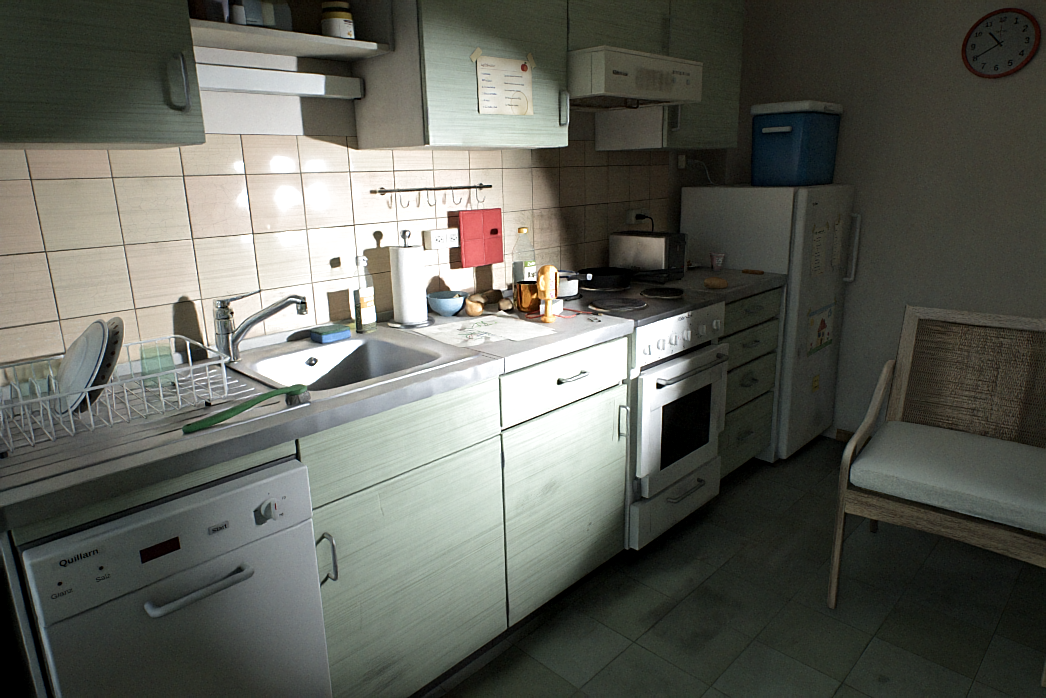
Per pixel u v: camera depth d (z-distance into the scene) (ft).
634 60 6.644
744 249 9.519
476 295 7.329
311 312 6.272
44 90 3.701
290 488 4.118
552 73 6.497
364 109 6.151
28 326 4.726
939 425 7.198
